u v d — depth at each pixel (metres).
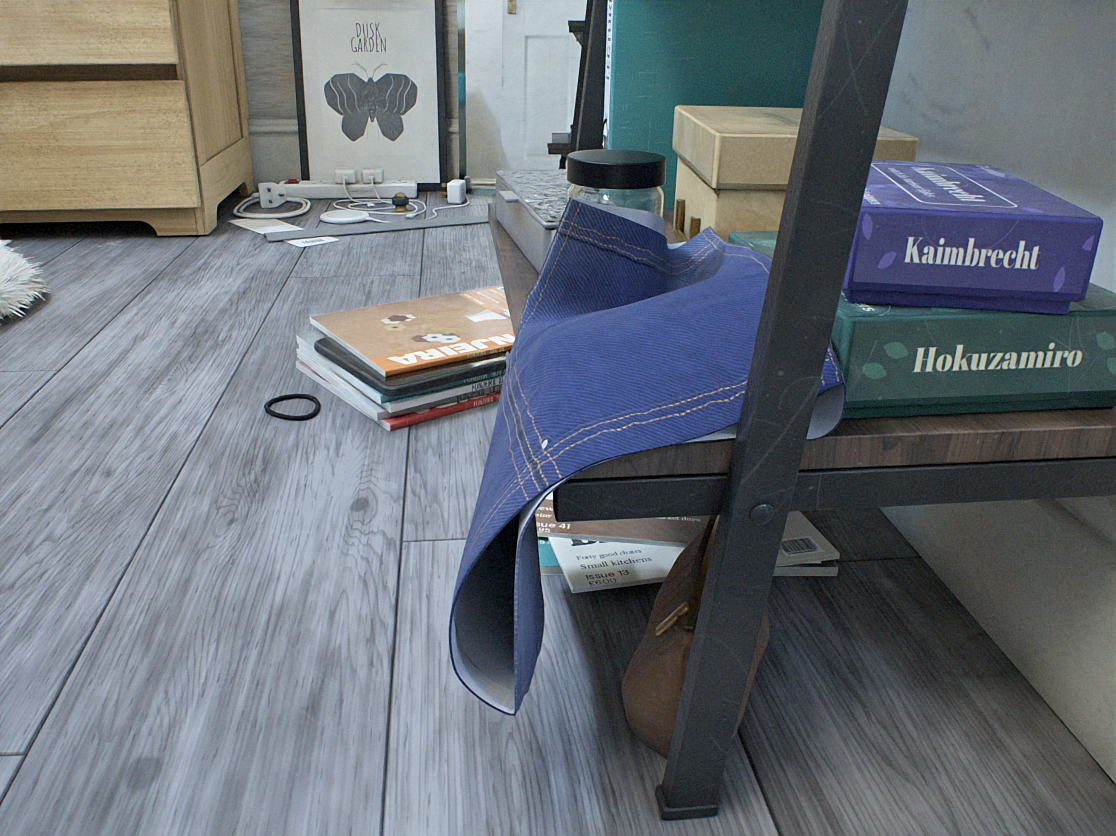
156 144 1.483
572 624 0.600
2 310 1.129
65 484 0.759
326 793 0.465
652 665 0.478
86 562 0.653
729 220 0.586
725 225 0.588
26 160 1.467
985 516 0.593
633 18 0.768
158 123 1.470
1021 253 0.386
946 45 0.650
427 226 1.660
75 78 1.467
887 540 0.702
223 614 0.601
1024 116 0.565
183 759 0.484
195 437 0.847
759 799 0.467
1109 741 0.479
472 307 1.064
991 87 0.598
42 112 1.441
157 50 1.403
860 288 0.400
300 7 1.861
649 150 0.815
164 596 0.618
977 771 0.486
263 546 0.678
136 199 1.513
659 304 0.436
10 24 1.363
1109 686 0.479
